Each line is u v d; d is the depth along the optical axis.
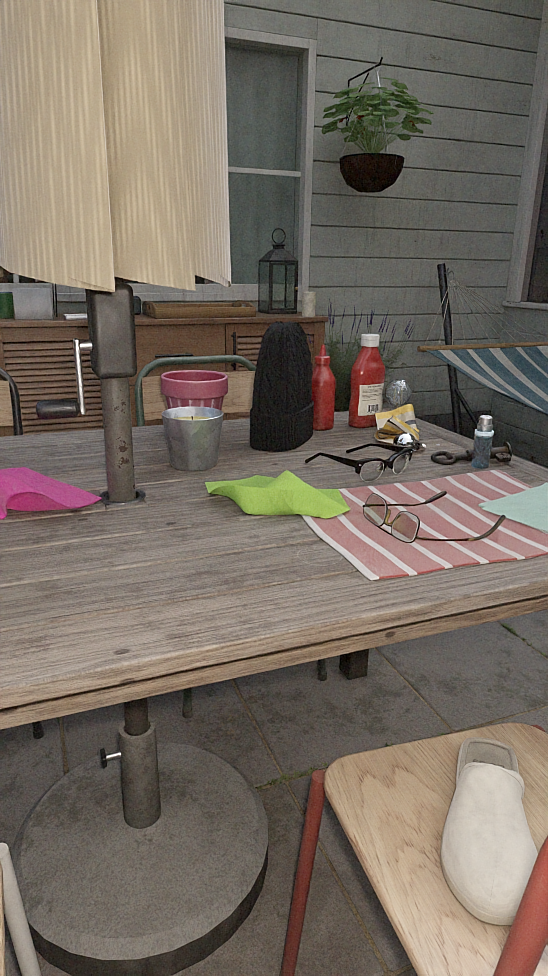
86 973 1.017
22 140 0.706
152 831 1.178
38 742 1.526
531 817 0.777
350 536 0.860
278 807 1.352
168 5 0.708
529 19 3.381
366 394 1.419
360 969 1.043
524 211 3.652
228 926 1.075
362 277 3.492
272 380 1.218
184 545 0.831
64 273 0.732
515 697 1.710
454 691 1.731
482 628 2.035
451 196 3.534
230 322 2.836
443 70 3.299
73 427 2.746
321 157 3.212
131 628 0.641
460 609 0.717
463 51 3.306
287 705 1.666
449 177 3.495
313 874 1.205
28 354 2.592
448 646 1.936
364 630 0.676
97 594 0.705
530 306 3.658
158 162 0.738
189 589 0.719
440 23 3.219
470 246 3.673
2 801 1.358
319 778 0.845
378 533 0.872
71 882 1.097
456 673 1.808
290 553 0.813
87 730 1.567
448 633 2.004
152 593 0.709
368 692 1.721
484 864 0.656
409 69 3.235
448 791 0.814
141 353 2.750
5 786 1.397
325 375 1.382
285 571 0.765
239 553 0.810
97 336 0.884
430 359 3.812
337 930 1.104
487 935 0.639
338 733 1.569
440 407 3.945
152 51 0.707
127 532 0.869
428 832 0.754
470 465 1.184
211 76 0.797
